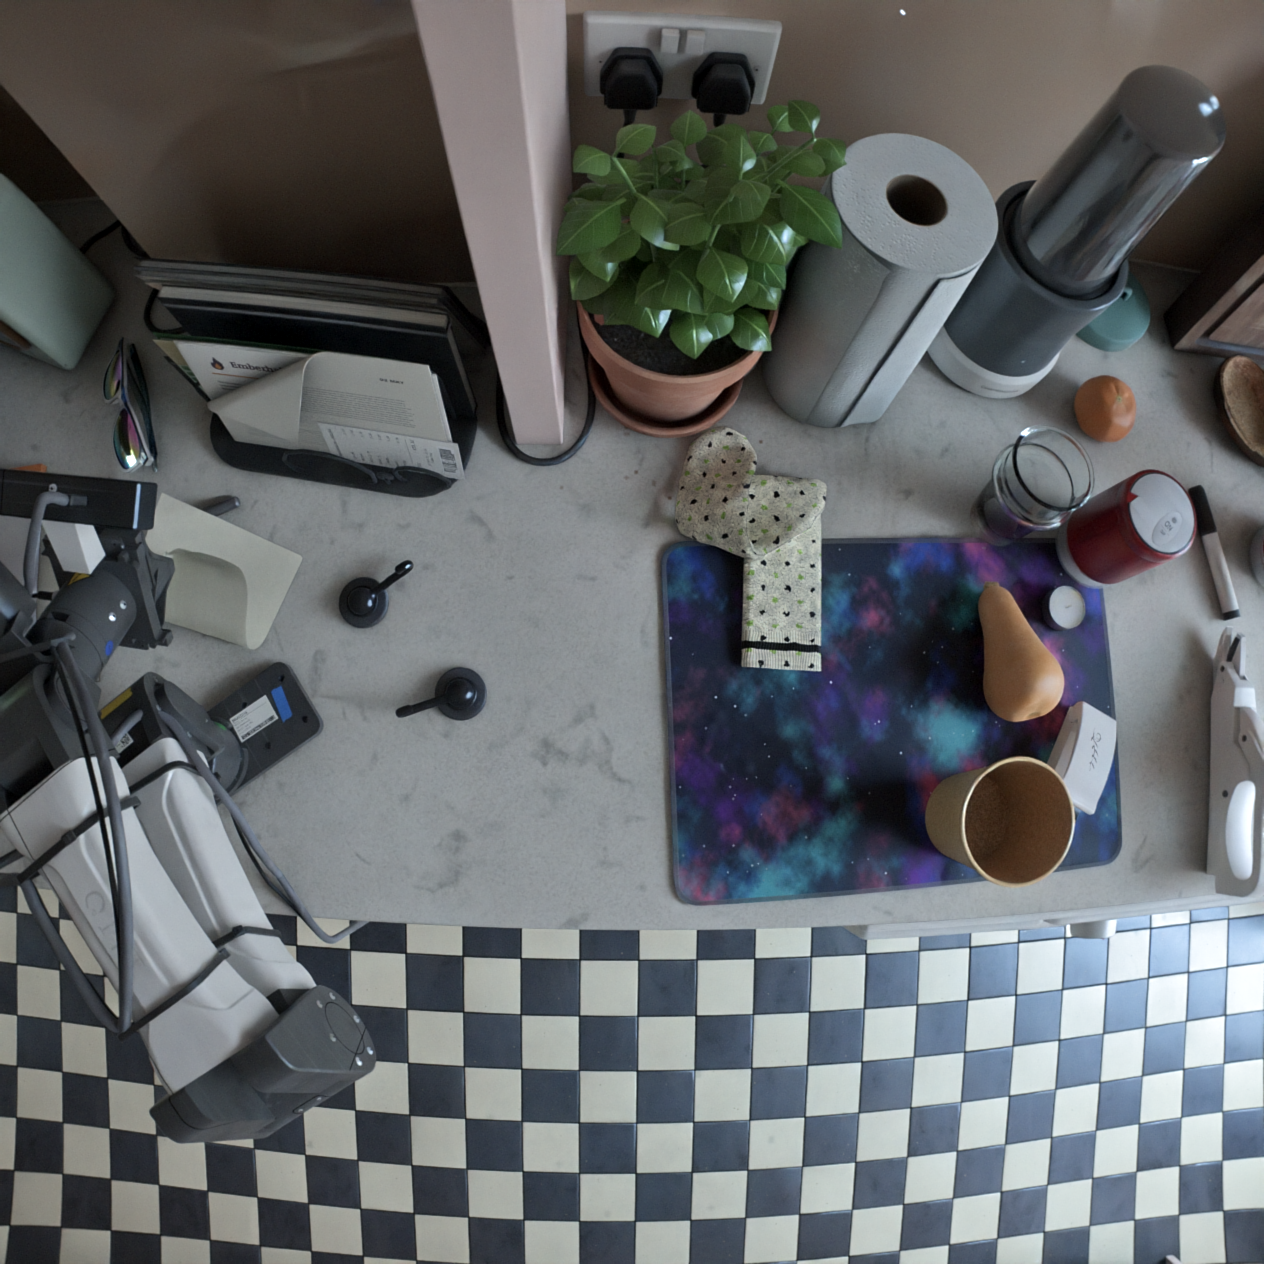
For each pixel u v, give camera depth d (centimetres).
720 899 68.2
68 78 45.5
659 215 44.6
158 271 57.6
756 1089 151.1
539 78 37.4
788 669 70.5
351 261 70.3
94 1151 143.2
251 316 58.4
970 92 58.8
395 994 151.3
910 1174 149.2
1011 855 65.6
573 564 71.9
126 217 60.1
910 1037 153.4
